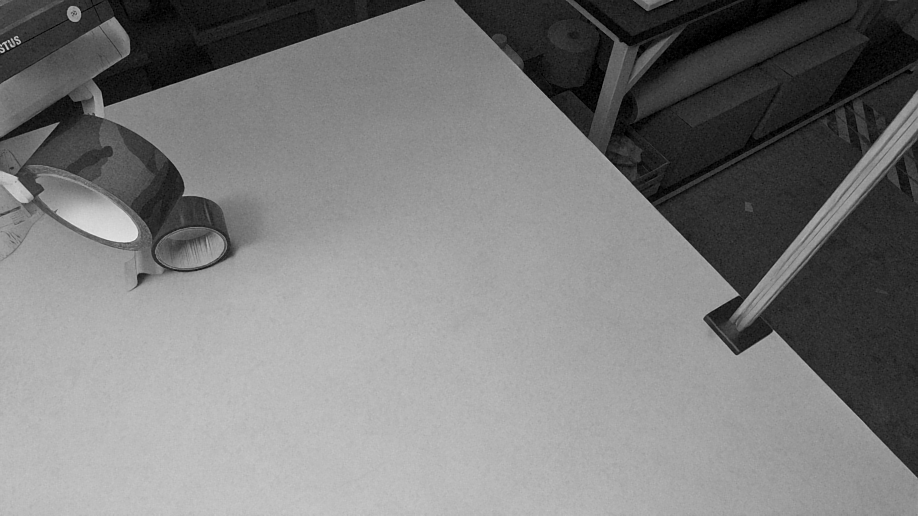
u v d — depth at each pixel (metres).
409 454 0.685
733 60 1.768
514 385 0.733
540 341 0.766
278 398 0.718
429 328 0.773
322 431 0.698
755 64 1.848
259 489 0.661
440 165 0.925
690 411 0.720
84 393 0.716
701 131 1.785
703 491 0.670
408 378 0.735
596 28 2.196
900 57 2.350
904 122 0.489
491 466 0.680
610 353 0.759
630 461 0.686
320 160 0.925
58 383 0.722
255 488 0.662
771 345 0.770
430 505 0.656
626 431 0.705
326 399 0.719
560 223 0.869
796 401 0.730
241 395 0.719
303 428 0.699
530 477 0.674
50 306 0.778
